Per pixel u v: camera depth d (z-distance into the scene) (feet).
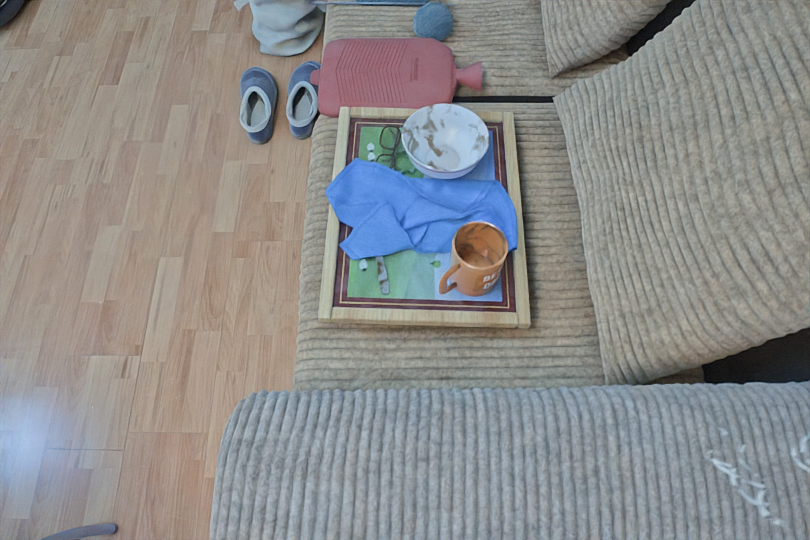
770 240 2.292
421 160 3.393
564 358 3.039
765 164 2.343
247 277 4.919
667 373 2.741
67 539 3.450
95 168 5.451
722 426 2.195
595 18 3.574
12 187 5.371
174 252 5.035
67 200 5.294
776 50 2.427
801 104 2.310
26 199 5.307
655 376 2.767
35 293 4.875
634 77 3.047
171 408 4.430
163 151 5.525
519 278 3.057
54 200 5.296
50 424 4.377
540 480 2.109
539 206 3.492
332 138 3.703
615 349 2.796
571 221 3.442
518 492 2.096
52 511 4.095
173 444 4.308
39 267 4.986
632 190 2.793
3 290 4.891
